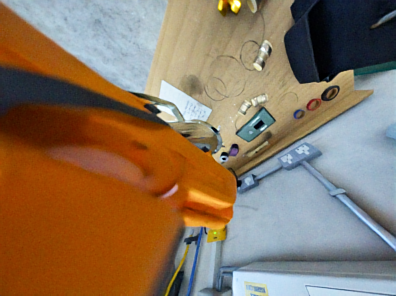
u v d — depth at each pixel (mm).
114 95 59
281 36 244
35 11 489
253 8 205
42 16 501
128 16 530
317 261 221
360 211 206
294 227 291
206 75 282
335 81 336
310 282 157
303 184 341
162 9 527
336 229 231
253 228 383
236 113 378
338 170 292
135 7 513
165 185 64
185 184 60
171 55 245
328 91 344
